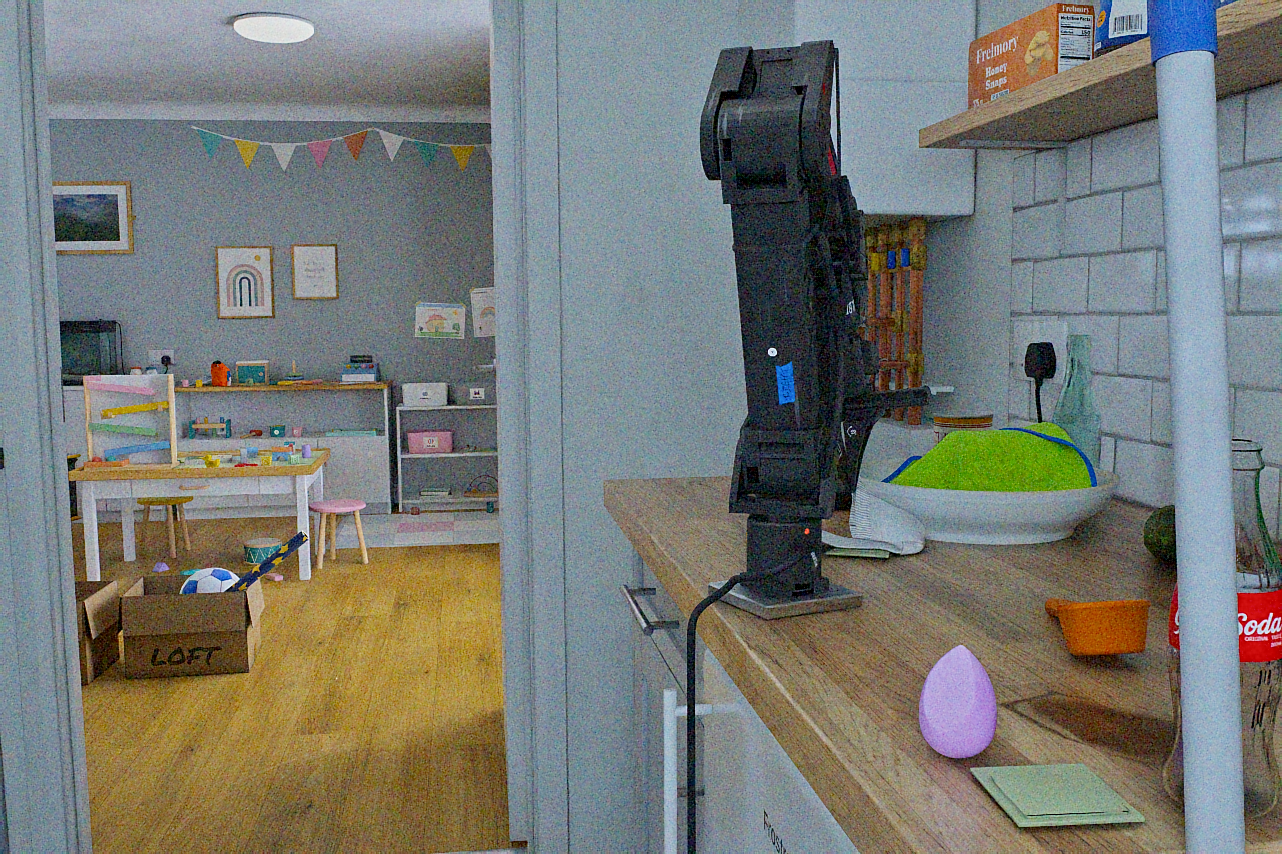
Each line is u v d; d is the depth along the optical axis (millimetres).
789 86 873
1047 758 610
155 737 3165
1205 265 486
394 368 7065
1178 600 498
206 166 6788
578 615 2346
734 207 854
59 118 6638
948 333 1967
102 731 3211
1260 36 956
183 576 3952
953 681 600
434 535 6041
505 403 2408
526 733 2397
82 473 4845
